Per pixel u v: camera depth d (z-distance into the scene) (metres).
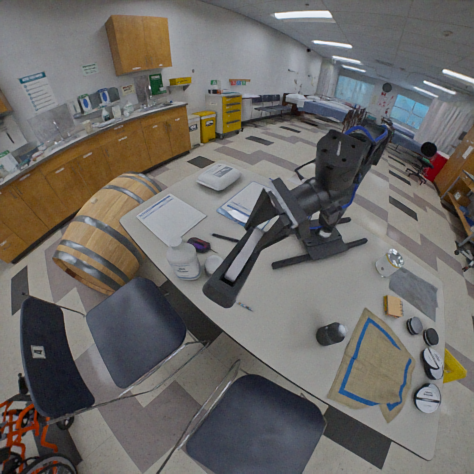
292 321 0.469
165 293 1.244
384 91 5.689
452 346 0.779
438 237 1.685
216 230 0.696
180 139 2.450
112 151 1.746
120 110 1.881
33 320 0.379
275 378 0.875
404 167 3.336
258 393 0.531
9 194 0.956
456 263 1.369
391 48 1.866
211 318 0.475
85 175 1.618
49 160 1.182
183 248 0.450
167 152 2.412
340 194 0.247
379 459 0.430
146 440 0.567
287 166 2.576
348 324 0.449
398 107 5.924
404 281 0.530
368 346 0.394
